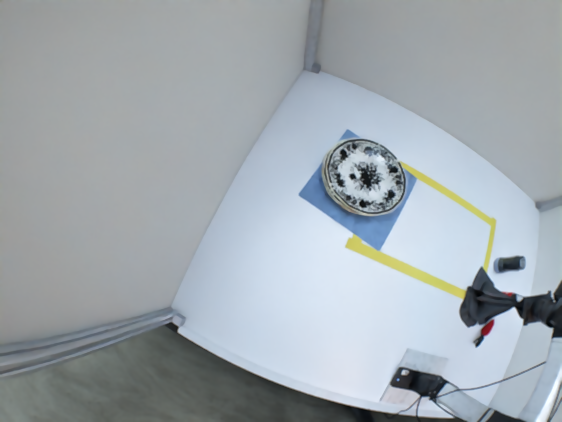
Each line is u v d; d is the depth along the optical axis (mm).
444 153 734
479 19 314
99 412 353
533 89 359
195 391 779
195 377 892
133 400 510
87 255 235
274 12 388
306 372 556
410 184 696
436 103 672
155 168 325
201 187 510
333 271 628
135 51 179
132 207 305
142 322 407
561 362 146
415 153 726
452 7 334
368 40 583
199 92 337
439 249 649
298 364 562
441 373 540
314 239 648
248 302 601
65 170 165
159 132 296
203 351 1208
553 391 122
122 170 256
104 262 275
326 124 737
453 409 321
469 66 464
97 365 549
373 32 546
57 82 111
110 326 312
